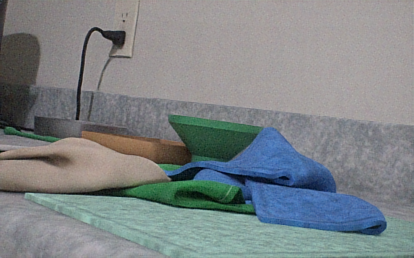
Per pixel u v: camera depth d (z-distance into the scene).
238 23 1.117
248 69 1.092
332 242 0.413
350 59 0.962
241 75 1.102
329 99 0.980
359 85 0.948
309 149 0.971
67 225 0.366
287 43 1.042
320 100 0.990
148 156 0.949
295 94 1.023
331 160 0.944
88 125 1.113
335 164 0.939
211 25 1.160
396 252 0.408
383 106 0.919
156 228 0.373
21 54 1.581
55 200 0.428
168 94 1.218
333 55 0.982
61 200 0.432
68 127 1.109
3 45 1.642
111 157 0.503
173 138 1.169
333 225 0.464
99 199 0.463
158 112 1.202
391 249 0.418
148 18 1.276
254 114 1.049
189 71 1.186
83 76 1.403
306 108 1.006
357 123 0.921
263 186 0.513
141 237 0.339
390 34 0.922
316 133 0.966
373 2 0.945
